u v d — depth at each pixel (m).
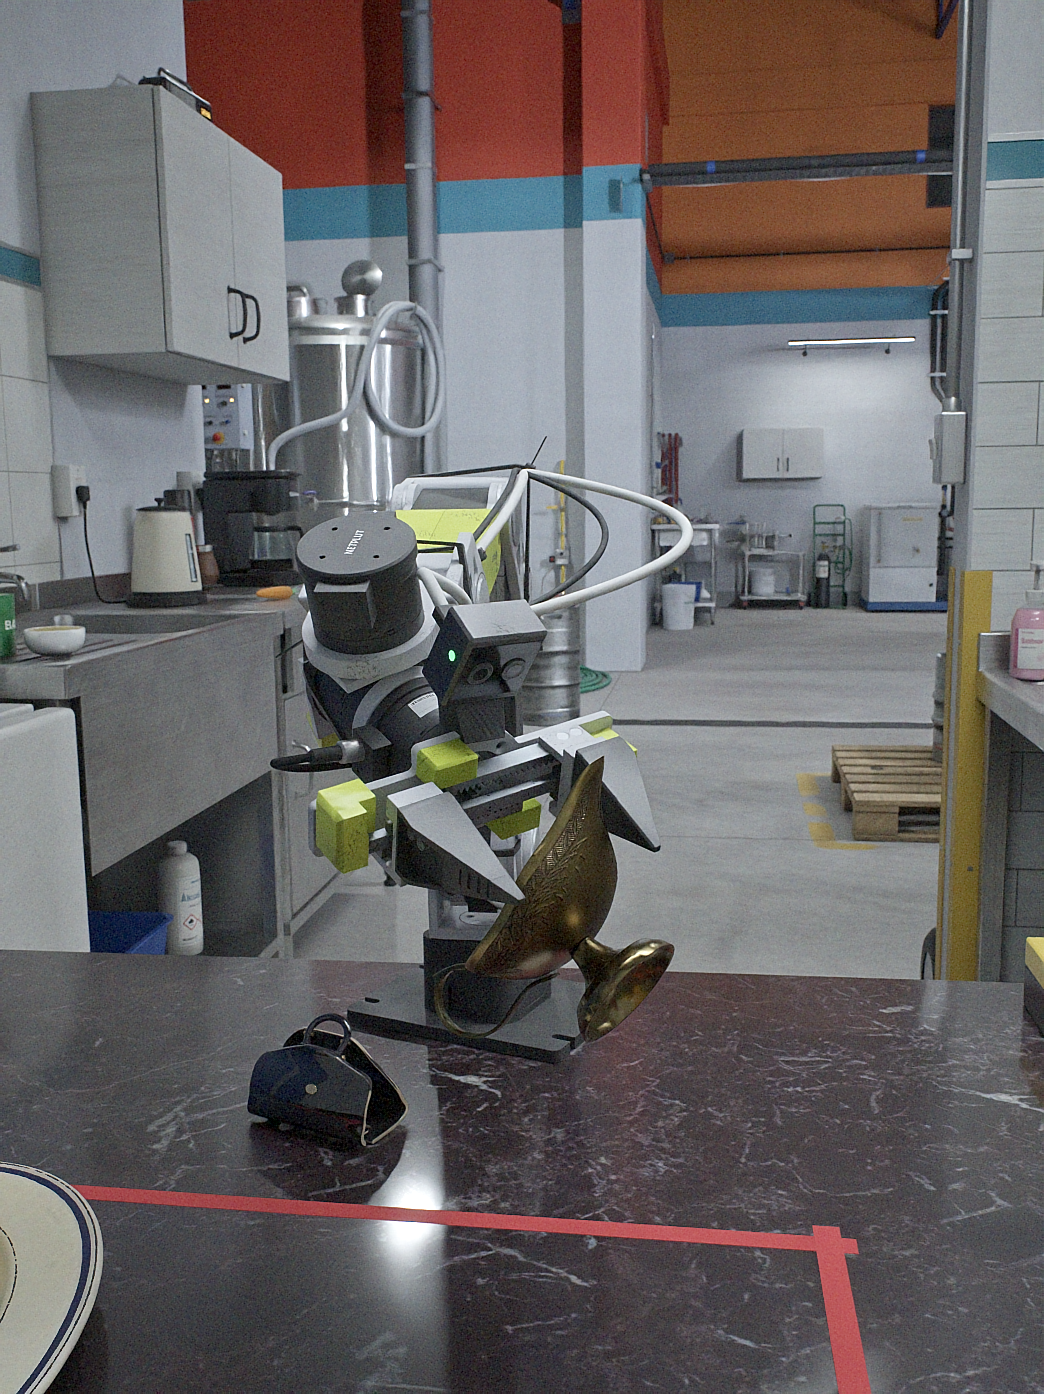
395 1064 0.922
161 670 2.198
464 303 8.714
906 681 8.087
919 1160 0.779
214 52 8.713
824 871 4.008
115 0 3.279
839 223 13.157
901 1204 0.731
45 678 1.886
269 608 2.870
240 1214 0.730
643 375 8.675
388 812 0.566
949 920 2.273
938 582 13.533
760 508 13.691
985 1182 0.753
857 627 11.463
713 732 6.416
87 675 1.941
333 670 0.626
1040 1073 0.894
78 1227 0.668
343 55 8.591
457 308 8.726
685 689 7.876
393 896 3.814
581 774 0.549
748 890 3.825
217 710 2.458
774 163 8.010
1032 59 2.033
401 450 7.555
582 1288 0.657
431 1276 0.669
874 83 12.876
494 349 8.730
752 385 13.517
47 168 2.902
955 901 2.242
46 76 2.952
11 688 1.896
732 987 1.059
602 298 8.382
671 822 4.642
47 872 1.780
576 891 0.545
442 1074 0.905
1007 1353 0.603
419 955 3.314
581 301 8.599
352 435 7.408
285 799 2.925
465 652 0.568
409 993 1.030
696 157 13.266
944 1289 0.652
